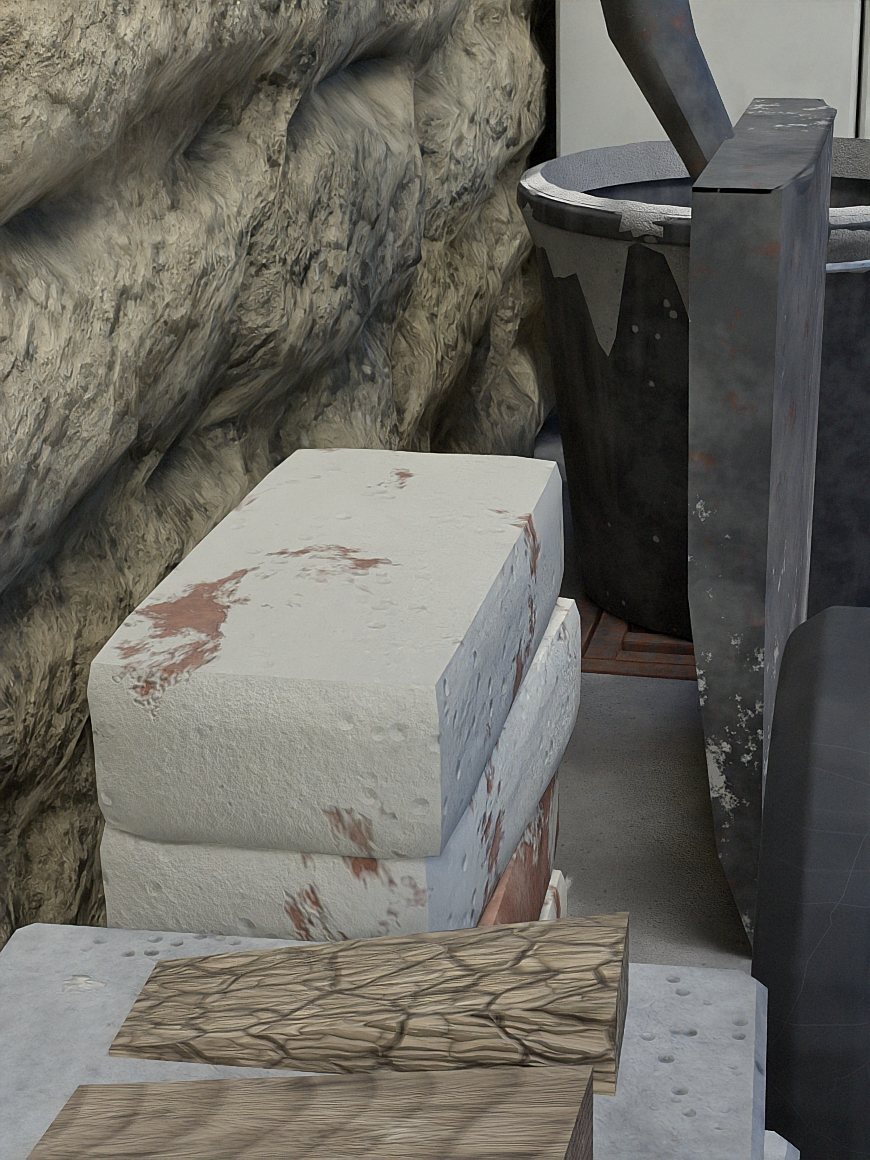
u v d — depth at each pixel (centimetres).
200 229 73.2
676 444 107.2
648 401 107.0
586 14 132.7
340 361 94.3
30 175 58.5
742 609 75.9
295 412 90.0
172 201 72.2
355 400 95.1
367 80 102.4
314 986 48.1
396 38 104.6
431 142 111.9
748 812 78.8
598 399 109.8
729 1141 43.8
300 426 90.6
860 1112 55.3
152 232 70.2
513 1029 45.3
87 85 60.2
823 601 110.1
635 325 105.5
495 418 132.2
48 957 51.7
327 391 92.1
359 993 47.3
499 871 63.7
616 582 114.4
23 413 60.0
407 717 53.0
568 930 48.0
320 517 65.9
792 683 59.4
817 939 54.8
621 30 80.3
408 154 101.0
